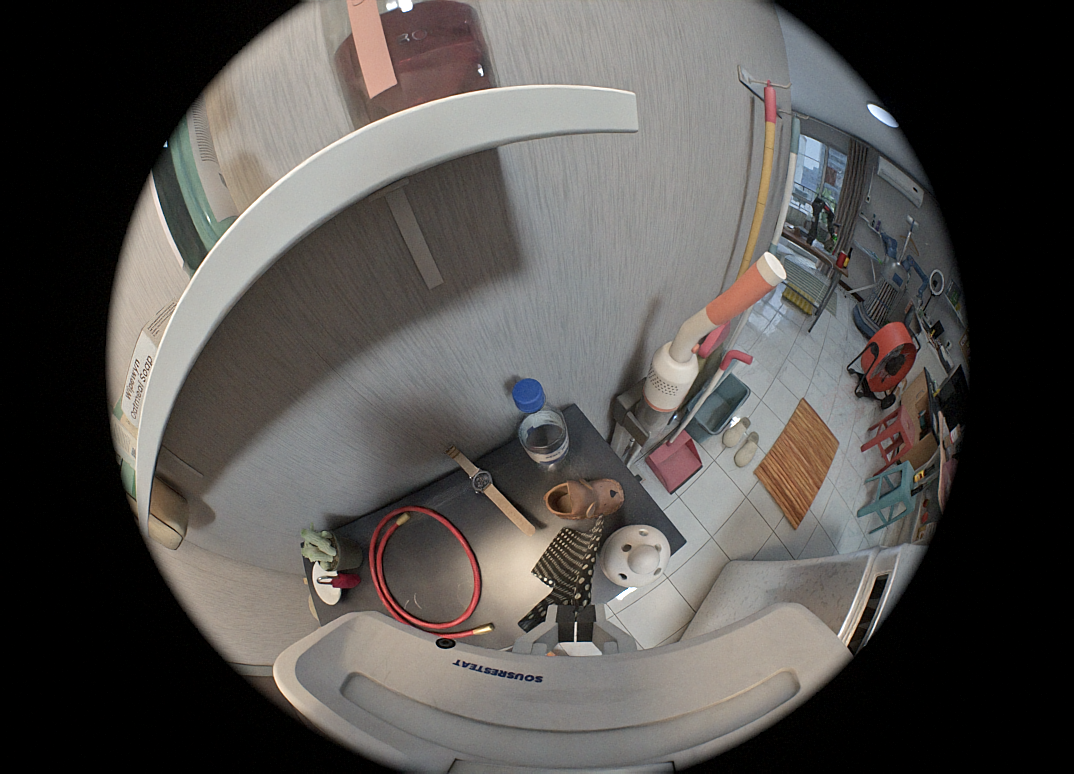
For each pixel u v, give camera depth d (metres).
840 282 1.655
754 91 0.144
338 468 0.278
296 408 0.191
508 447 0.431
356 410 0.243
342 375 0.209
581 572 0.120
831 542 0.440
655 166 0.229
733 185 0.319
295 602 0.323
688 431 1.182
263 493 0.204
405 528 0.348
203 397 0.094
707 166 0.260
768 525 0.735
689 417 0.854
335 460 0.266
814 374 1.149
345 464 0.282
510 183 0.182
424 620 0.232
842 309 1.422
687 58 0.107
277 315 0.134
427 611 0.245
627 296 0.372
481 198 0.180
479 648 0.050
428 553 0.317
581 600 0.092
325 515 0.325
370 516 0.364
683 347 0.330
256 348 0.131
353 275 0.162
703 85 0.144
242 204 0.062
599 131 0.057
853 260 1.275
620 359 0.495
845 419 0.837
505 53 0.088
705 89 0.150
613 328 0.408
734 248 0.481
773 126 0.167
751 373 1.324
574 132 0.055
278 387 0.165
